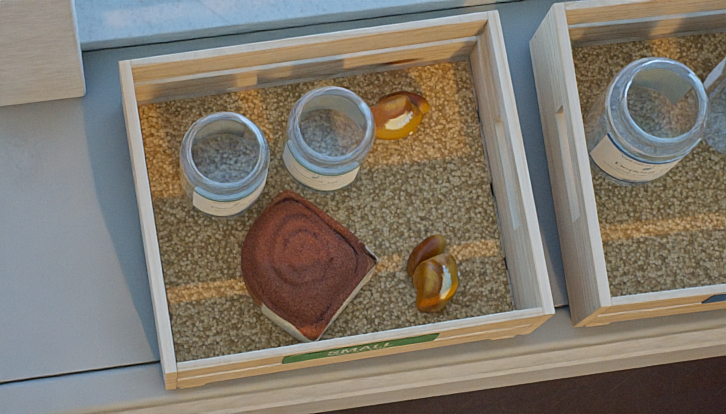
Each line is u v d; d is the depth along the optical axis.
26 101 1.625
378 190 1.631
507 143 1.562
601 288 1.529
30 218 1.616
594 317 1.583
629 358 1.989
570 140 1.565
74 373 1.598
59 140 1.631
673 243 1.644
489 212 1.635
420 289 1.589
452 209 1.633
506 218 1.610
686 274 1.640
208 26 1.639
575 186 1.566
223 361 1.491
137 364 1.606
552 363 1.962
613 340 1.645
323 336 1.602
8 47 1.471
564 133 1.607
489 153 1.640
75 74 1.568
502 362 1.936
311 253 1.561
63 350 1.596
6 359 1.591
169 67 1.547
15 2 1.370
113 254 1.616
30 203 1.618
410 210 1.630
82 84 1.602
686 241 1.646
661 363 2.098
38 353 1.594
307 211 1.577
